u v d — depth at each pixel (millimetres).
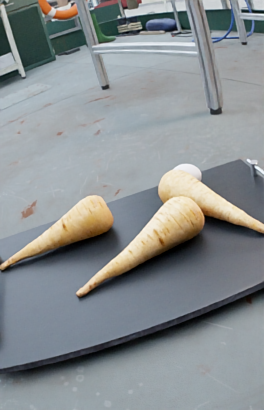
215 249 502
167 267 498
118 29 3595
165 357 406
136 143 955
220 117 978
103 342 414
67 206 766
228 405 324
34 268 567
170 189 569
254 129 865
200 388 355
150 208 630
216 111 992
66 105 1492
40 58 3047
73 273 535
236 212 518
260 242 488
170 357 404
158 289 467
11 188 919
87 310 465
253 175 632
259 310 425
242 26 1828
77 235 572
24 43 2898
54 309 480
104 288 493
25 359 412
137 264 501
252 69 1365
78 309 470
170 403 348
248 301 443
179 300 442
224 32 2483
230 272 458
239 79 1266
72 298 490
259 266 451
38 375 419
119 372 402
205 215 574
